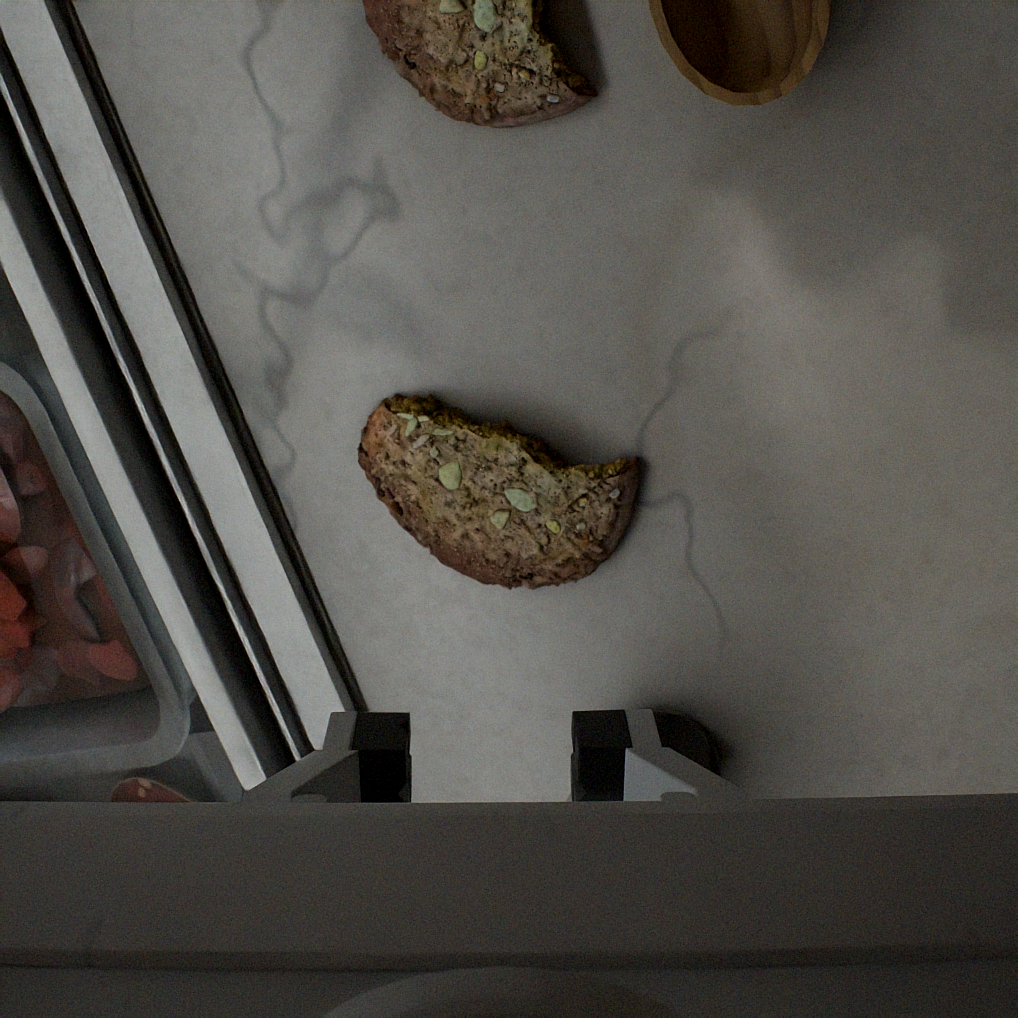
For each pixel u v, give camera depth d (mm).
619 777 232
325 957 165
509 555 406
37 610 566
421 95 360
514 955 164
